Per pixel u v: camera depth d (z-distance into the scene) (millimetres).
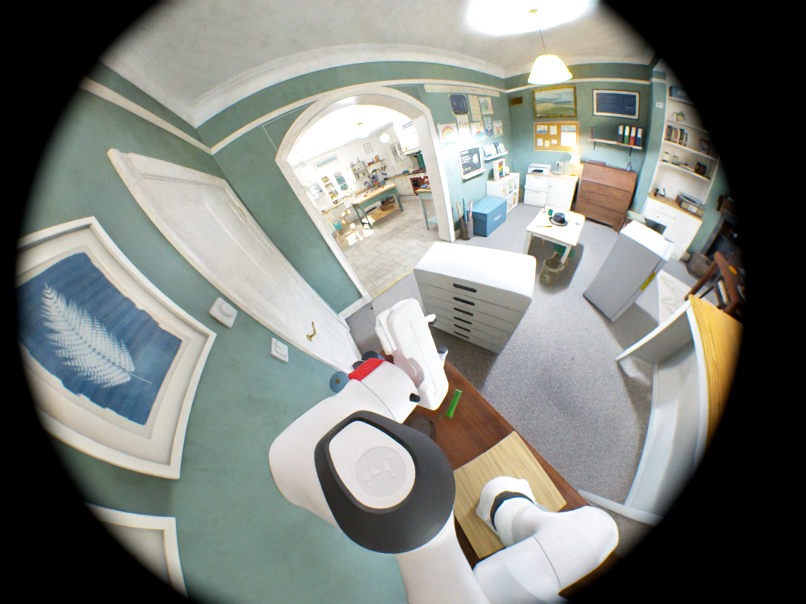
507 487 194
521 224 2236
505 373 1058
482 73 1135
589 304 968
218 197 647
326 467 70
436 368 244
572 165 1452
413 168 4937
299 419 128
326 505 54
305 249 1577
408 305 234
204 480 80
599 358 666
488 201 2316
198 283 322
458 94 1279
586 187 1296
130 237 131
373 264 3075
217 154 744
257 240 991
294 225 1403
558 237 1143
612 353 604
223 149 751
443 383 248
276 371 447
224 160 802
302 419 126
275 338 565
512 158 2394
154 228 205
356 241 4301
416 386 217
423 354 231
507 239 2131
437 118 1405
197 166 492
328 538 118
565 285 1239
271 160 1007
